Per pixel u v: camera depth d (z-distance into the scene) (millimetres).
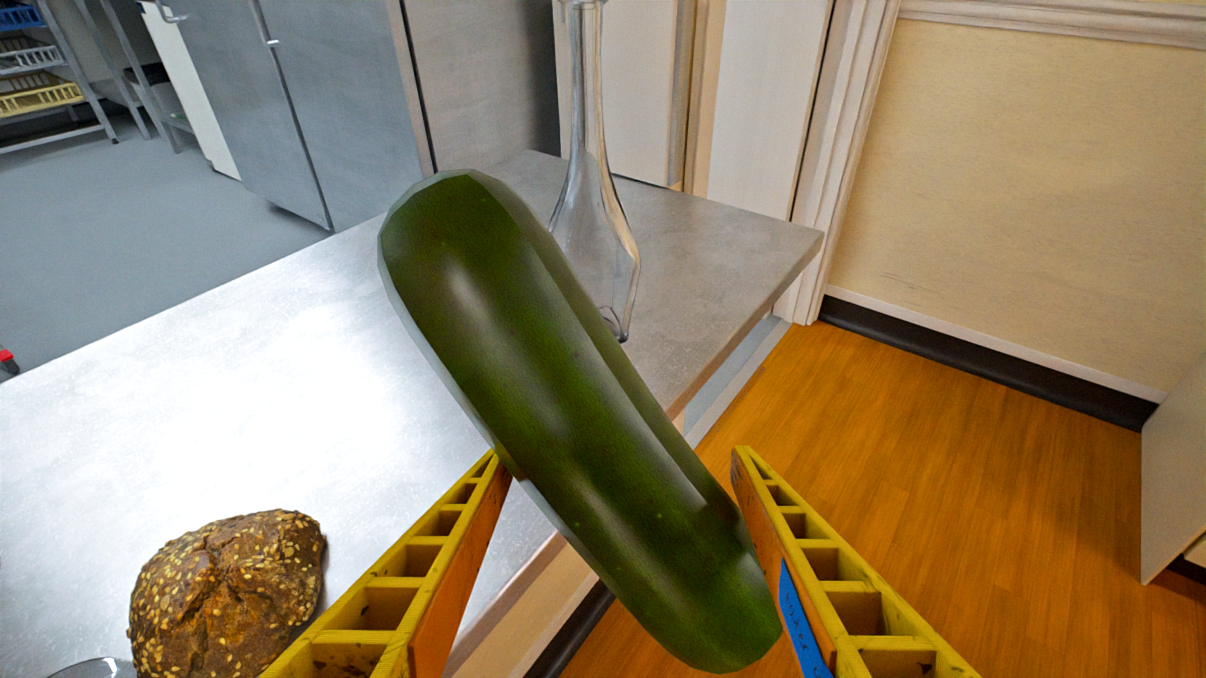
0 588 389
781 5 1581
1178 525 1297
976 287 1804
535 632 1101
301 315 631
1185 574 1357
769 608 142
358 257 727
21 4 3260
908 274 1907
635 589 142
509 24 1971
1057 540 1438
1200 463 1318
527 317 137
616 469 141
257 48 2104
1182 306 1527
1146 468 1579
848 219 1931
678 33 756
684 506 143
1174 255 1483
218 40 2239
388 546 412
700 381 567
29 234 2713
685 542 140
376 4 1625
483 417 144
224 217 2839
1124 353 1659
